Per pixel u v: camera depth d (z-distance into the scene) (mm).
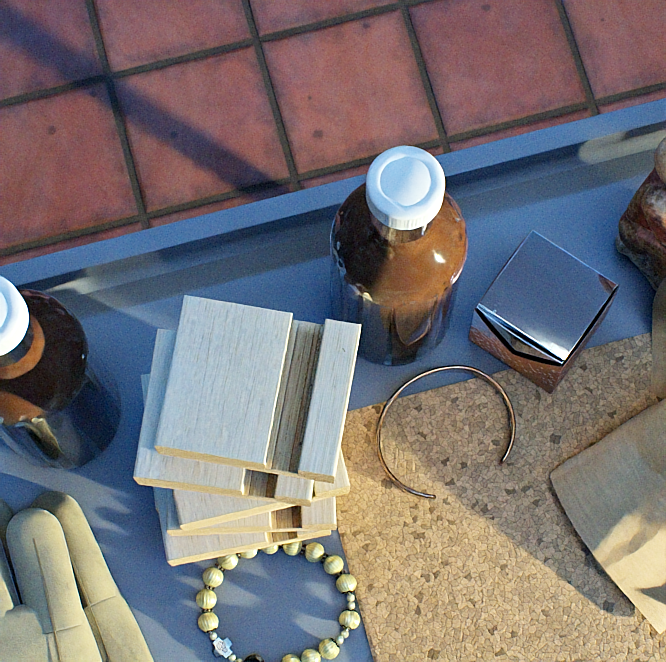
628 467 801
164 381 717
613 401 837
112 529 824
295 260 859
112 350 847
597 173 870
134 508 827
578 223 863
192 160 1743
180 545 761
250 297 854
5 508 822
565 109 1758
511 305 796
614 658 806
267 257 859
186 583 817
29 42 1777
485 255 859
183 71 1768
